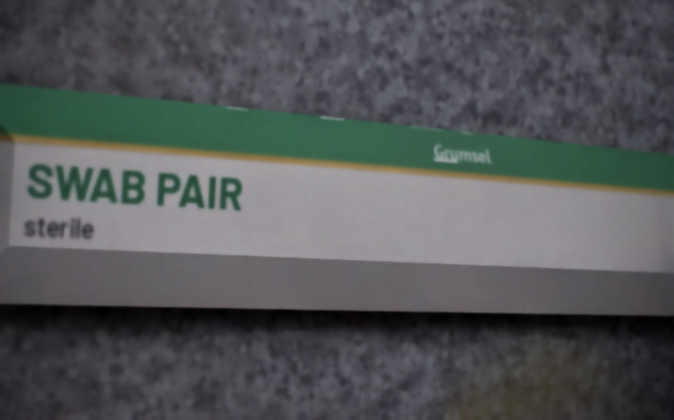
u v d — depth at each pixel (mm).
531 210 134
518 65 141
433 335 134
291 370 126
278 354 125
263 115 121
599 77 147
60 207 109
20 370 112
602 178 141
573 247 137
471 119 138
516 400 140
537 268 135
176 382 119
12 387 112
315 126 124
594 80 147
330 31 129
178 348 120
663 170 147
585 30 147
